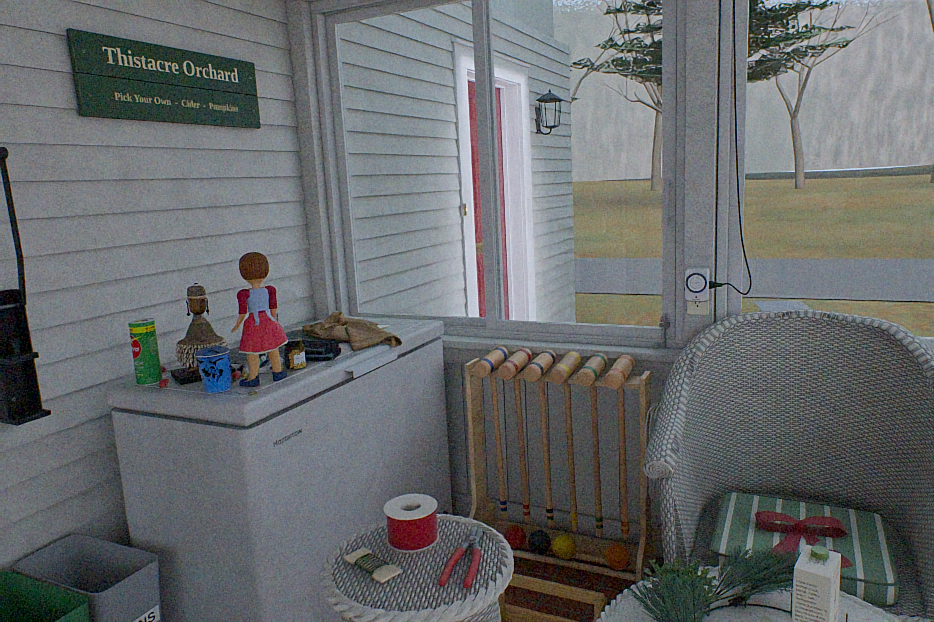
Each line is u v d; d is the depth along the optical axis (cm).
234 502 173.3
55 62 189.2
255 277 176.4
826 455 203.4
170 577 190.3
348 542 124.4
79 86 193.4
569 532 258.2
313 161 279.4
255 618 178.0
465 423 271.1
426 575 112.7
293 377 188.5
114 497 210.2
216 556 180.2
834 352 202.4
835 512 185.4
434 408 253.0
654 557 240.0
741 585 140.5
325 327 248.5
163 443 181.2
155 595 179.9
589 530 254.4
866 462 196.2
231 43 247.2
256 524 172.4
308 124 277.1
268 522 174.7
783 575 140.5
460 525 128.6
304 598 188.8
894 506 188.0
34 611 174.7
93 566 194.6
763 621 136.9
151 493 187.2
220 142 243.3
